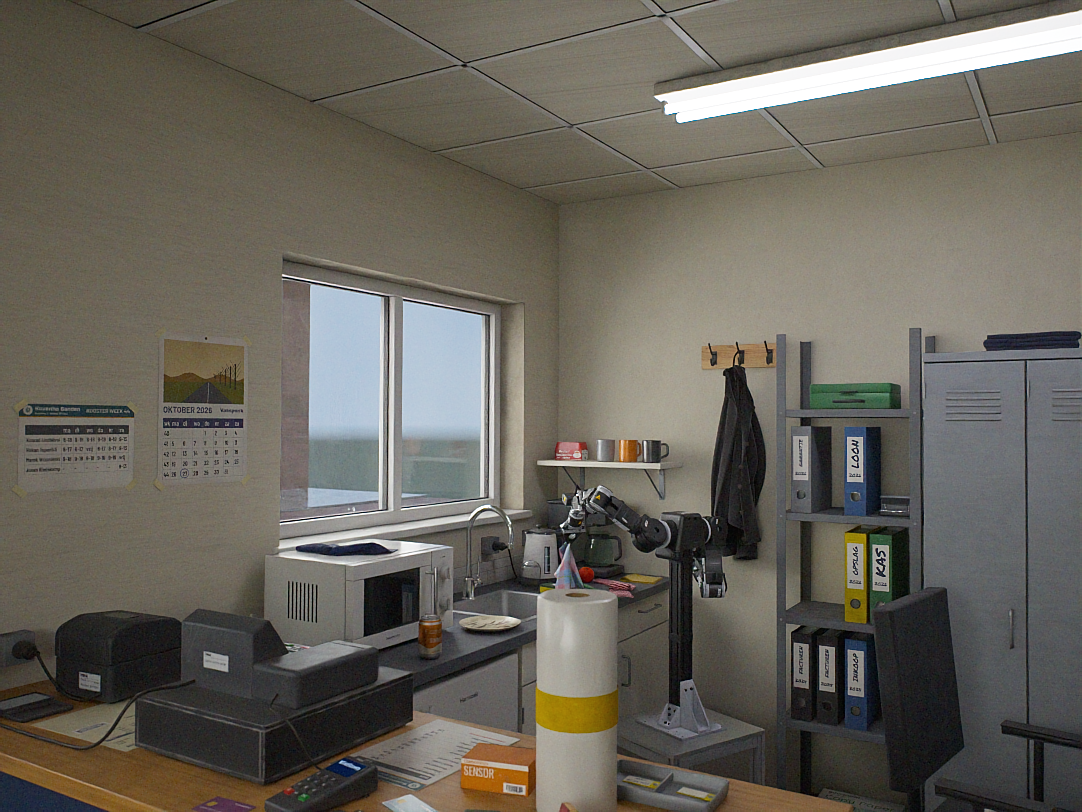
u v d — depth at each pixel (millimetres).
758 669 3734
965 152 3367
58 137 2201
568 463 3944
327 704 1634
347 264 3058
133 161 2373
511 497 4023
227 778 1554
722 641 3816
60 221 2204
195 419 2530
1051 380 2762
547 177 3800
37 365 2153
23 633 2082
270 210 2768
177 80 2489
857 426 3549
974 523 2864
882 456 3498
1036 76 2681
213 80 2591
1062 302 3195
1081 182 3172
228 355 2628
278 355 2792
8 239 2097
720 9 2256
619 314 4099
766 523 3729
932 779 2912
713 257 3871
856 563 3218
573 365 4217
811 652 3296
